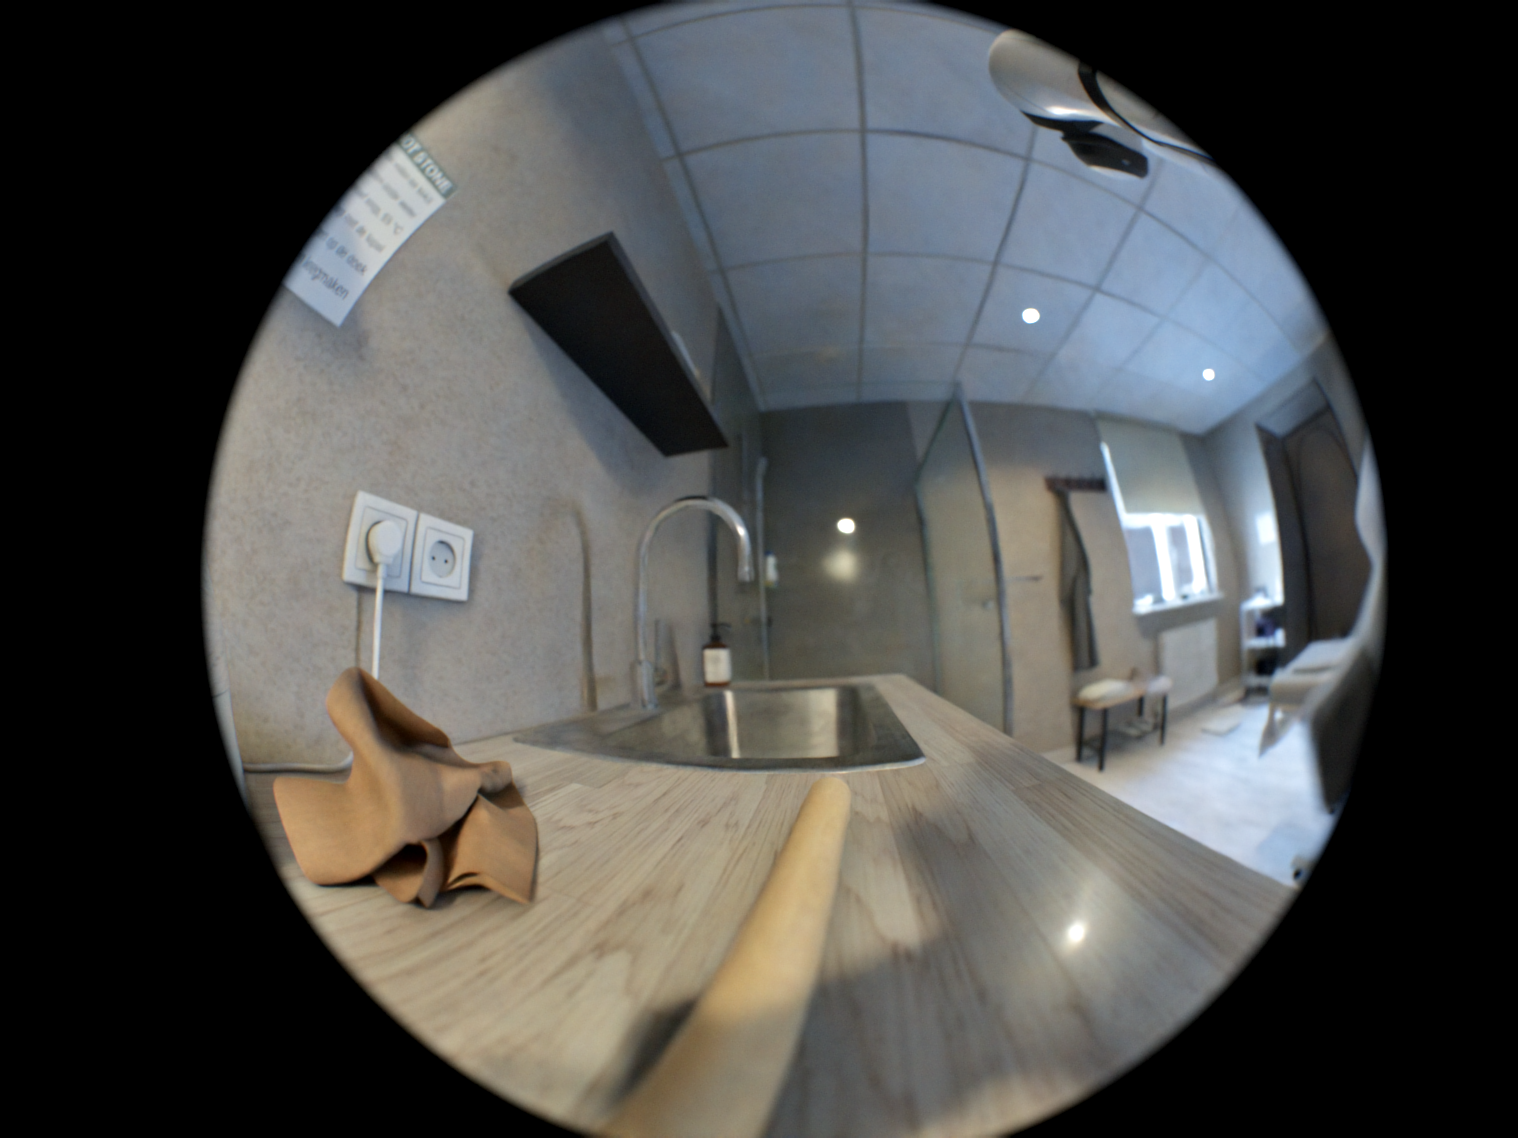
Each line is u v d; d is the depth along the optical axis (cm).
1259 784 46.5
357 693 8.0
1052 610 200.1
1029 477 213.6
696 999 5.7
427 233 11.7
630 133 39.2
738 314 151.0
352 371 11.5
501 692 35.4
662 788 24.4
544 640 45.3
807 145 62.1
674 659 90.2
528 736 33.5
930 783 22.9
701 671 108.1
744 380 192.4
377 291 9.8
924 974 6.4
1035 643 198.8
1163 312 92.9
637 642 58.1
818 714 76.0
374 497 17.8
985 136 44.5
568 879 11.1
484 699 32.3
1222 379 111.8
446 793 10.4
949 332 161.8
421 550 24.5
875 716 46.1
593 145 30.4
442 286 18.9
